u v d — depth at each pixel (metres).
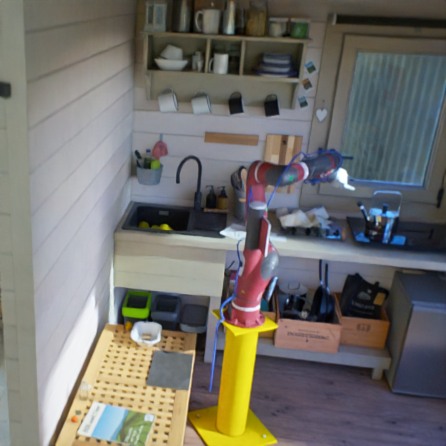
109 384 2.744
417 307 3.305
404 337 3.416
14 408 2.232
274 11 3.362
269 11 3.366
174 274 3.490
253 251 2.765
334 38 3.351
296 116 3.566
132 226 3.489
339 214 3.757
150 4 3.241
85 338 2.935
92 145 2.682
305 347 3.630
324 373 3.735
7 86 1.722
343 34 3.342
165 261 3.466
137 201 3.927
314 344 3.613
